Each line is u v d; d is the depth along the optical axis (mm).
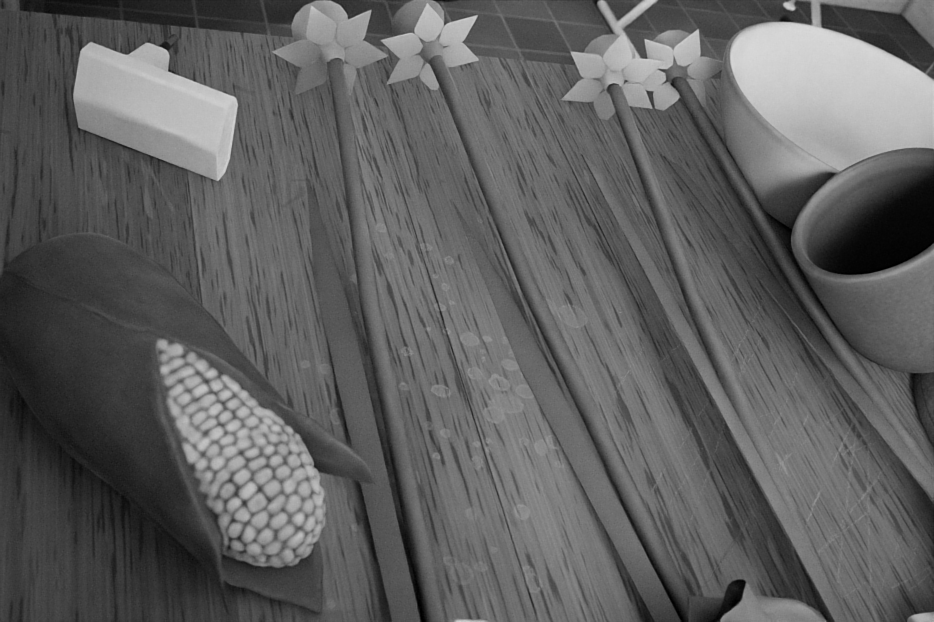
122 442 296
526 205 499
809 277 444
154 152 444
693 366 451
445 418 391
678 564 373
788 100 601
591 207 512
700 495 400
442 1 2501
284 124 490
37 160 427
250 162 464
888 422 444
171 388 296
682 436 419
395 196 475
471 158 480
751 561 384
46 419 317
